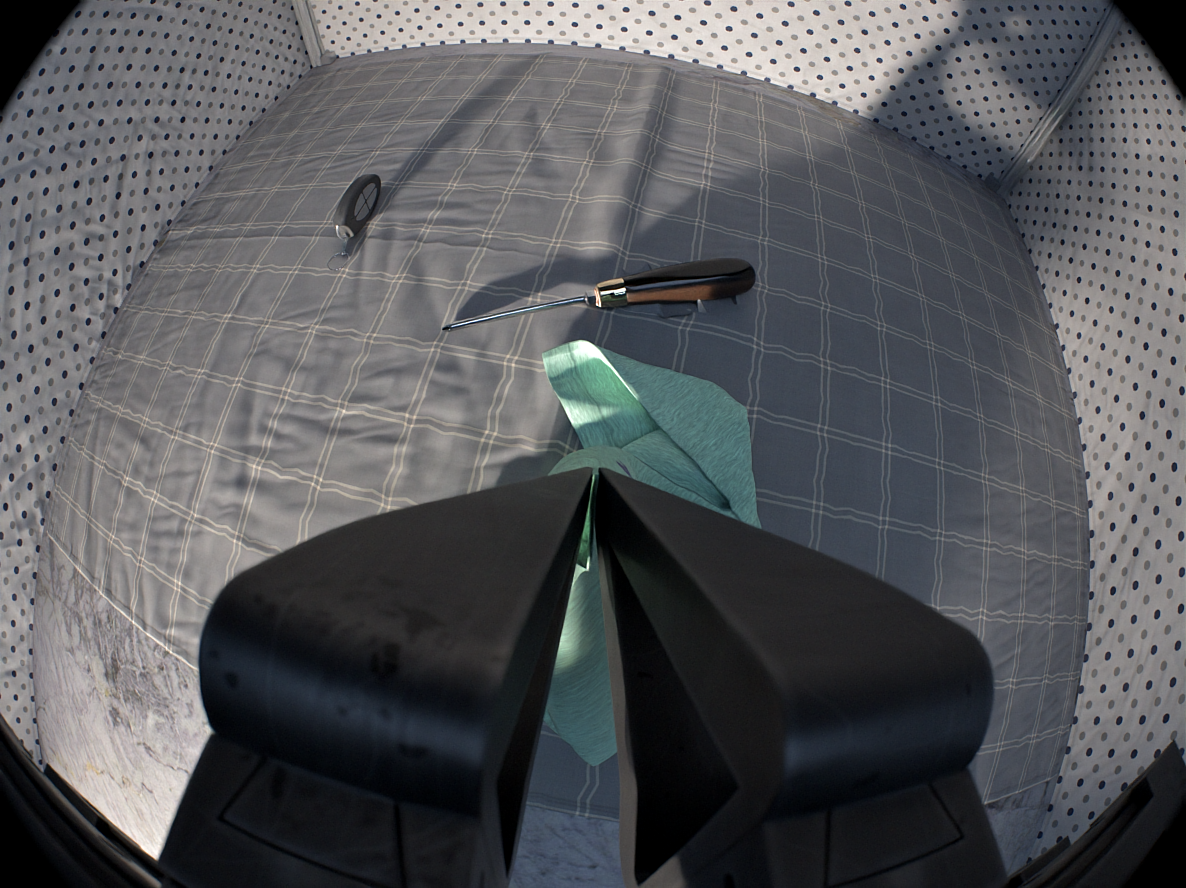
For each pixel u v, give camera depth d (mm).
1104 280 272
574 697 162
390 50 478
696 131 406
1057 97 250
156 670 223
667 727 56
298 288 327
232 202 367
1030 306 374
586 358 305
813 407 311
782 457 298
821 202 382
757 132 415
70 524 246
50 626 208
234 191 373
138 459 273
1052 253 363
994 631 262
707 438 272
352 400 297
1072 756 205
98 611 227
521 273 334
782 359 321
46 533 238
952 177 439
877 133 450
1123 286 241
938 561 279
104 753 181
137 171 272
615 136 393
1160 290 182
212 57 283
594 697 170
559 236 347
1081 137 245
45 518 242
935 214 401
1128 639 195
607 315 324
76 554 238
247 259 338
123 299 327
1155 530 193
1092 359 306
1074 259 321
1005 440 314
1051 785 207
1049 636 258
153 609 237
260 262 336
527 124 398
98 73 130
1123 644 200
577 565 94
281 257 338
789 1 338
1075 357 336
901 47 335
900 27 308
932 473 300
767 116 429
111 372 298
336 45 456
